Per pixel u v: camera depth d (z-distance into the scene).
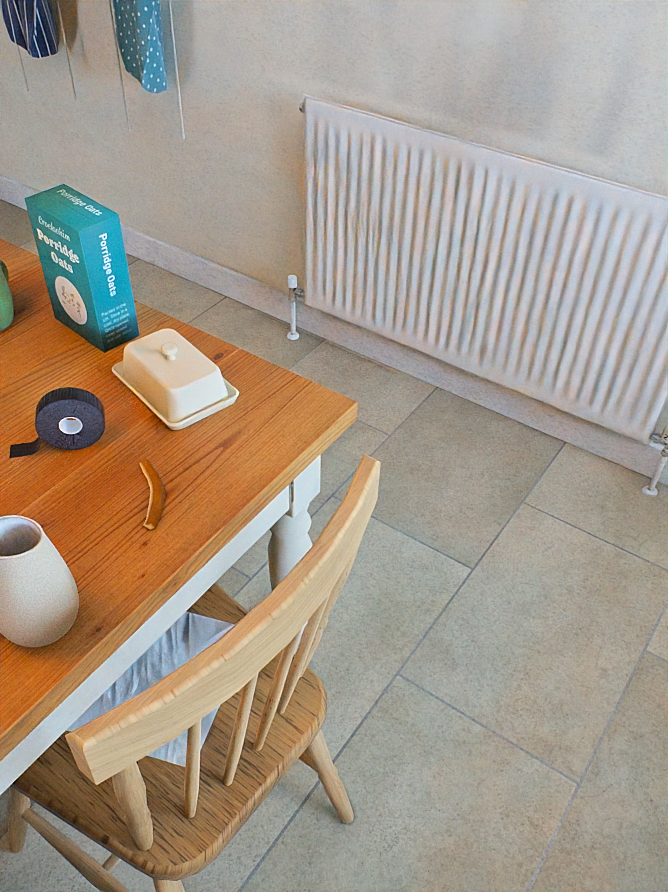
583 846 1.449
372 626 1.775
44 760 1.077
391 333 2.288
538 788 1.523
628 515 2.028
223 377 1.177
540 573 1.890
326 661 1.710
